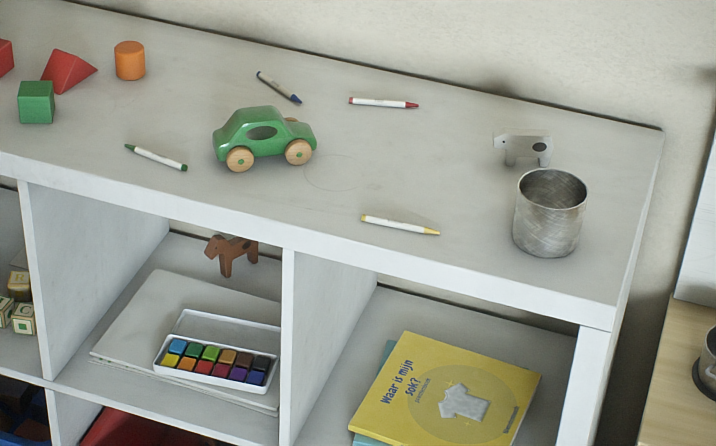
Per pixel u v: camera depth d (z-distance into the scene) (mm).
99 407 1955
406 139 1618
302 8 1758
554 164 1588
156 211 1522
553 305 1399
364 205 1501
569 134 1645
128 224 1899
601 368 1426
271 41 1806
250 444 1708
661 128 1675
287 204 1496
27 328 1841
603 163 1595
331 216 1481
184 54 1764
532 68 1690
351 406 1765
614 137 1644
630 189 1552
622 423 1981
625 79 1653
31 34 1789
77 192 1549
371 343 1870
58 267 1710
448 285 1434
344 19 1746
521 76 1702
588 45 1644
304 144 1544
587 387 1448
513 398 1761
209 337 1848
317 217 1478
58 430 1834
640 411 1956
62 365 1794
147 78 1708
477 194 1529
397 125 1643
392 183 1539
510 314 1936
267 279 1976
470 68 1722
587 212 1510
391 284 1983
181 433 2190
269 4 1773
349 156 1582
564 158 1600
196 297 1920
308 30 1775
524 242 1436
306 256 1545
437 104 1689
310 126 1632
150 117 1632
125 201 1530
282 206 1492
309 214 1482
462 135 1631
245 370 1780
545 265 1426
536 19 1649
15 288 1890
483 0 1659
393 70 1765
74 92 1672
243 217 1481
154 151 1571
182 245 2034
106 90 1680
